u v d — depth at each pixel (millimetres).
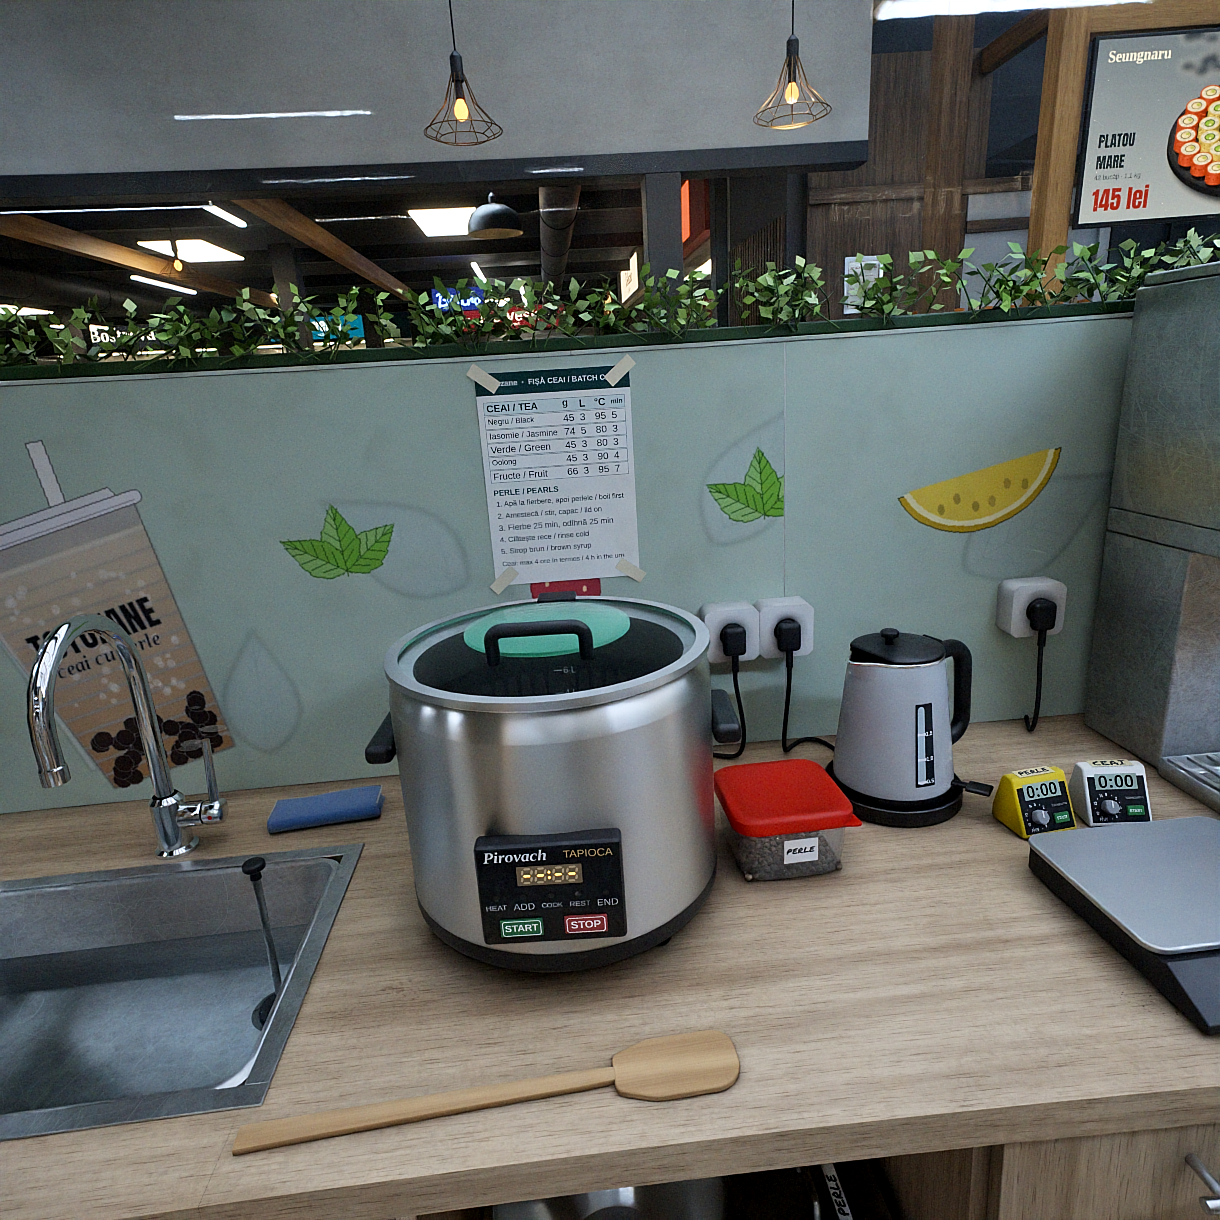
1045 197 2707
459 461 1127
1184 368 1029
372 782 1235
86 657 1163
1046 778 1002
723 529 1184
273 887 1041
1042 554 1235
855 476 1178
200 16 3466
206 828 1136
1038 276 1109
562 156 3706
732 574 1205
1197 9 2591
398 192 3821
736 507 1177
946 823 1033
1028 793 994
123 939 1044
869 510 1194
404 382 1092
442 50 3564
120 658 996
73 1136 676
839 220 5008
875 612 1240
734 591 1213
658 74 3655
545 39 3583
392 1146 644
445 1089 691
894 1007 748
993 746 1226
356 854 1042
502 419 1114
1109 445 1195
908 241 5074
